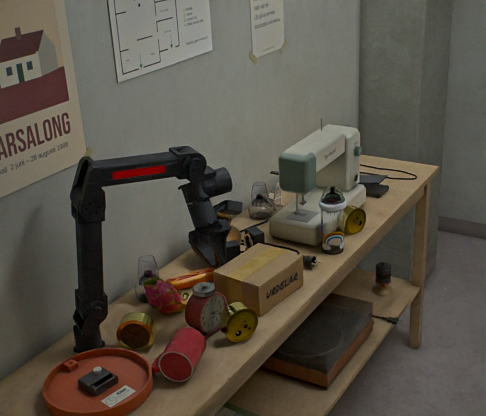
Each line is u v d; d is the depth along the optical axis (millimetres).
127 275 2003
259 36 2376
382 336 2663
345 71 3020
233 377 1650
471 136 3845
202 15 2084
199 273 2017
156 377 1645
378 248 3437
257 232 2062
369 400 2808
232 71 2278
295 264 1944
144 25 1875
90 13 1706
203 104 2173
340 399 2818
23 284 1676
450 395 2821
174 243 2171
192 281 1994
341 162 2351
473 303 3425
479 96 3744
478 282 3601
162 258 2132
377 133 3213
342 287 2991
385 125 3180
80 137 1748
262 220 2396
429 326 3260
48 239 1719
